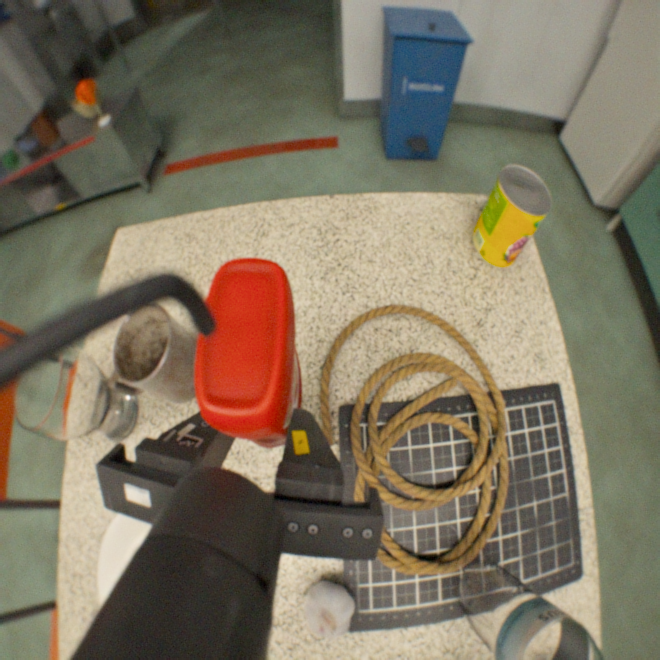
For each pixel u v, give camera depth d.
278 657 0.232
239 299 0.142
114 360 0.253
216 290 0.142
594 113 1.184
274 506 0.114
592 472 0.900
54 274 1.361
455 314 0.360
